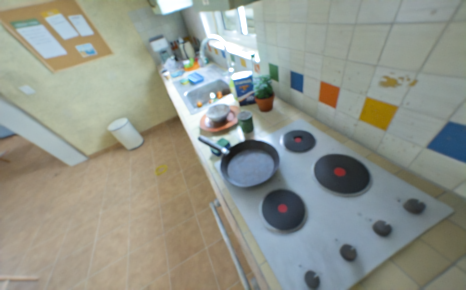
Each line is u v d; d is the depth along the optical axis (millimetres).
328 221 516
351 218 507
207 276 1270
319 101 785
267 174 672
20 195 2504
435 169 513
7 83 1986
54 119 2309
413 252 435
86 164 2705
